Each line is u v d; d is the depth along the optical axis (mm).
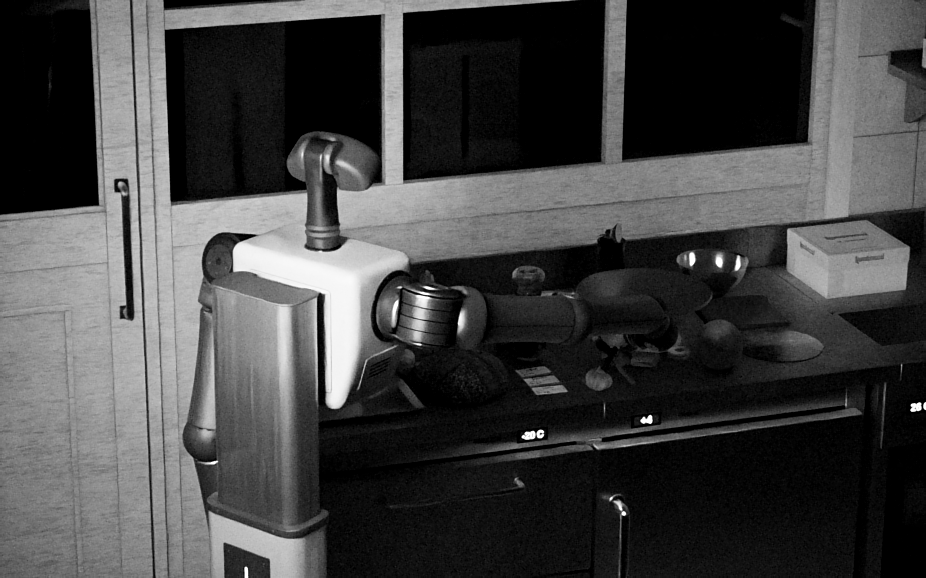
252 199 5438
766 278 5686
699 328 5362
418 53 5489
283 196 5460
